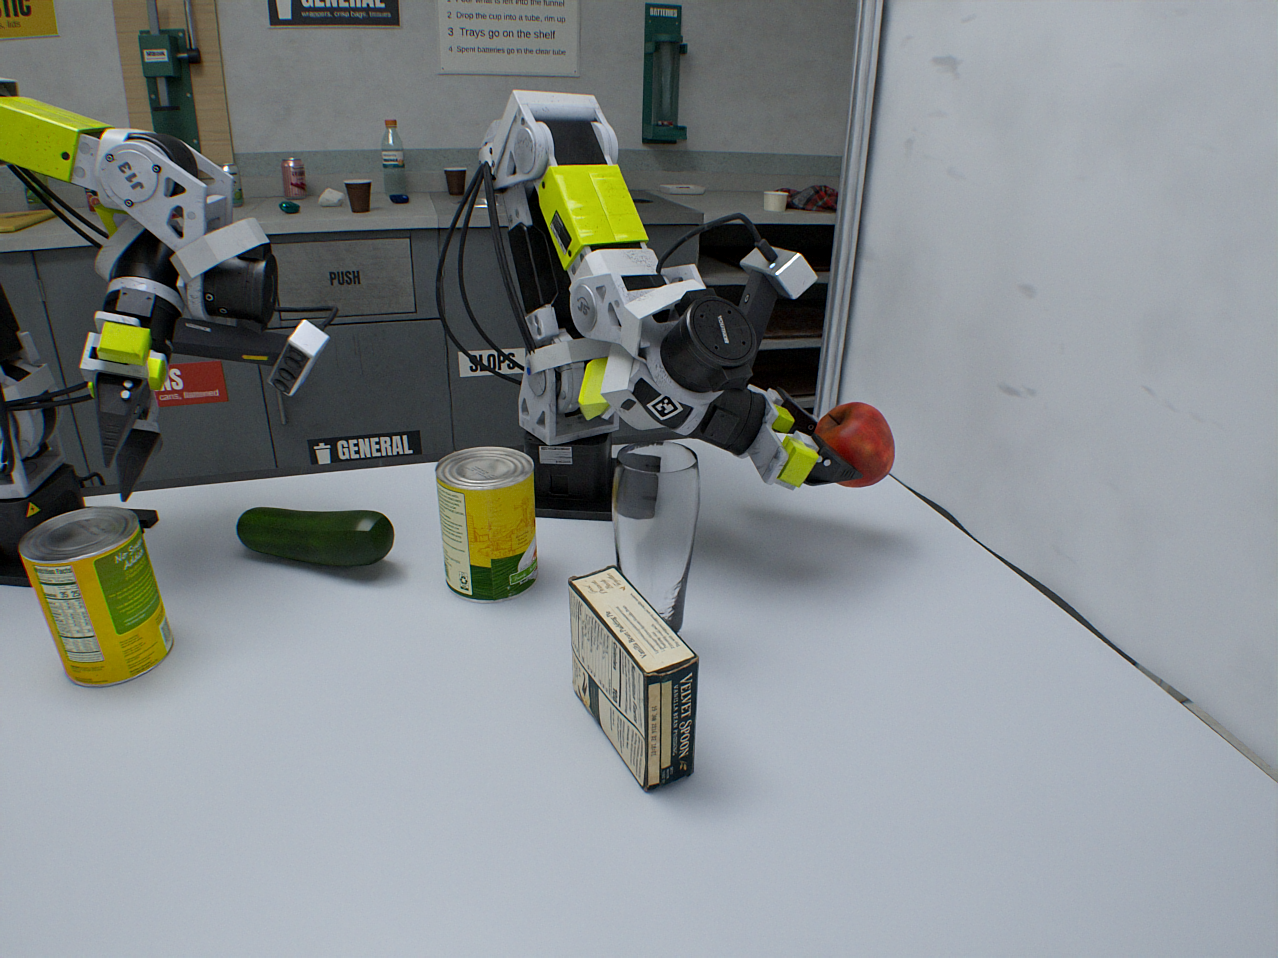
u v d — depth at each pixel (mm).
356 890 388
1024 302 647
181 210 609
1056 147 590
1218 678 511
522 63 2372
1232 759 480
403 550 693
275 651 559
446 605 620
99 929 353
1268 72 420
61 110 549
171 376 1925
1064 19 561
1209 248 480
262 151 2273
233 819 422
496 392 2198
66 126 511
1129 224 542
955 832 432
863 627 611
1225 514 496
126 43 2025
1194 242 490
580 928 376
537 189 665
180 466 2027
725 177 2697
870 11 769
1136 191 531
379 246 1947
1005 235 664
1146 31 500
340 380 2058
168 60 1989
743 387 635
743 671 559
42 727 473
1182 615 535
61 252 1728
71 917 357
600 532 733
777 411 627
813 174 2802
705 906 389
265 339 624
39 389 613
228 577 642
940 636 602
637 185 2625
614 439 942
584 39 2396
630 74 2481
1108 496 591
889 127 804
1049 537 659
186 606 602
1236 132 448
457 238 1990
